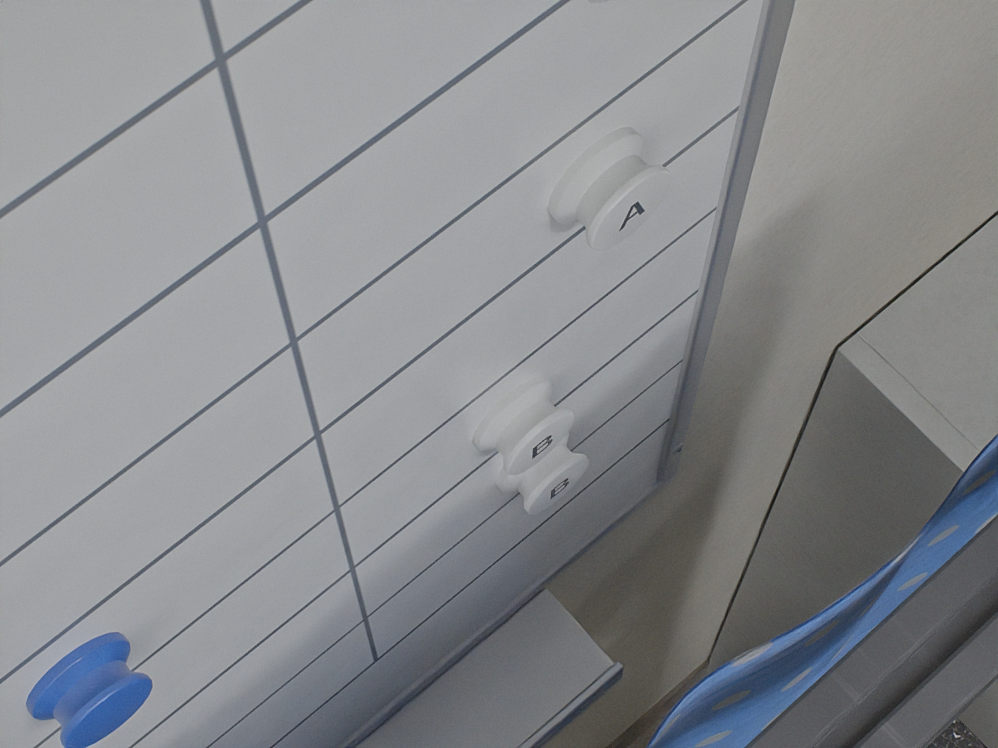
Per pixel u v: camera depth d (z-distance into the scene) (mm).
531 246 624
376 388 622
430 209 544
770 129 771
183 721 751
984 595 663
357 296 554
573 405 805
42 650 589
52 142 385
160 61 390
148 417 515
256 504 625
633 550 1236
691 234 739
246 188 457
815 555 1471
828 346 1183
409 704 995
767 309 998
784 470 1414
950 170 1054
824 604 1529
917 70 857
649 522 1203
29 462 485
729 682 679
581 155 593
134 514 559
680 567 1413
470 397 699
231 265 482
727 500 1340
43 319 436
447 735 988
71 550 546
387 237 537
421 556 815
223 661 729
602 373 799
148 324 474
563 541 987
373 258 541
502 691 997
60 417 479
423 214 543
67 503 520
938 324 1197
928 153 989
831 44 744
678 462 1023
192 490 577
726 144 687
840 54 762
